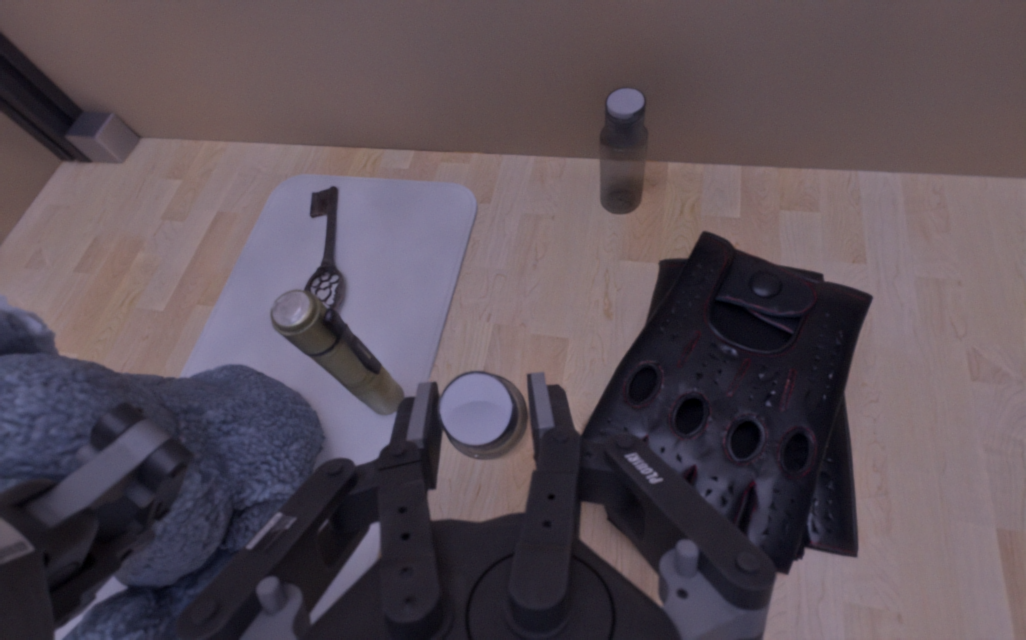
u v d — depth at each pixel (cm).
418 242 44.8
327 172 50.7
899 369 34.8
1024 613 28.2
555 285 41.4
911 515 31.0
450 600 11.7
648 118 41.7
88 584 15.3
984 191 39.8
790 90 37.2
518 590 10.9
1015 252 37.3
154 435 15.4
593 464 16.0
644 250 41.7
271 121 50.8
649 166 45.4
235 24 41.6
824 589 30.0
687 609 11.9
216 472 29.4
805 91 37.0
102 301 47.4
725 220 41.9
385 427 37.7
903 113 37.0
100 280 48.6
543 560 11.5
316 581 14.4
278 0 38.9
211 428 30.4
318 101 47.2
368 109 46.8
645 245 41.9
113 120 54.0
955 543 30.1
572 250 42.7
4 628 9.8
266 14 40.2
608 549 32.5
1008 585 28.8
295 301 26.5
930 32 32.0
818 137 40.1
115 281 48.3
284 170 51.7
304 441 33.8
